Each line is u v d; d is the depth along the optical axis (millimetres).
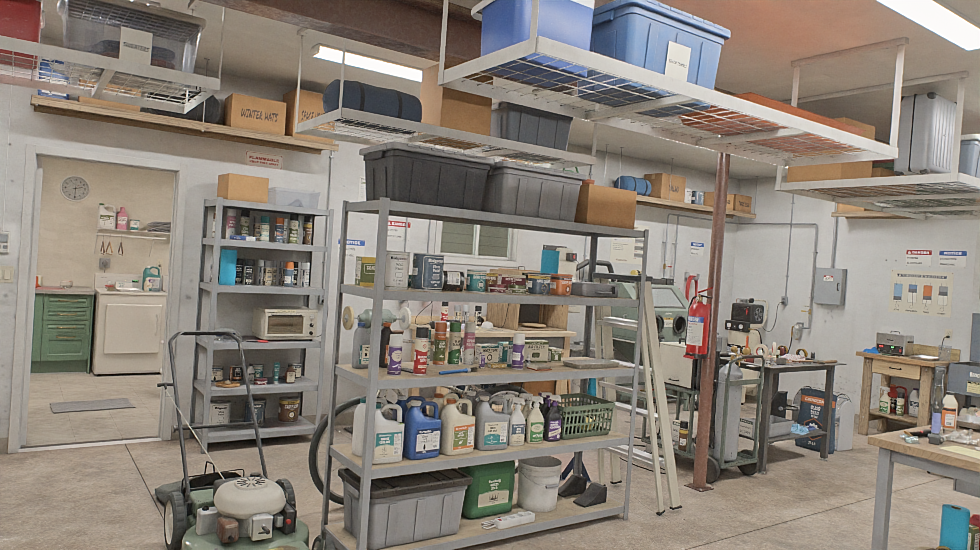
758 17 3450
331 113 3708
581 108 3168
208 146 5321
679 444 5461
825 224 8136
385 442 3347
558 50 2259
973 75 4126
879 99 4795
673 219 8408
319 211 5391
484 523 3764
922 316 7224
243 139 5433
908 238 7374
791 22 3486
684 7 3388
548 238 7301
